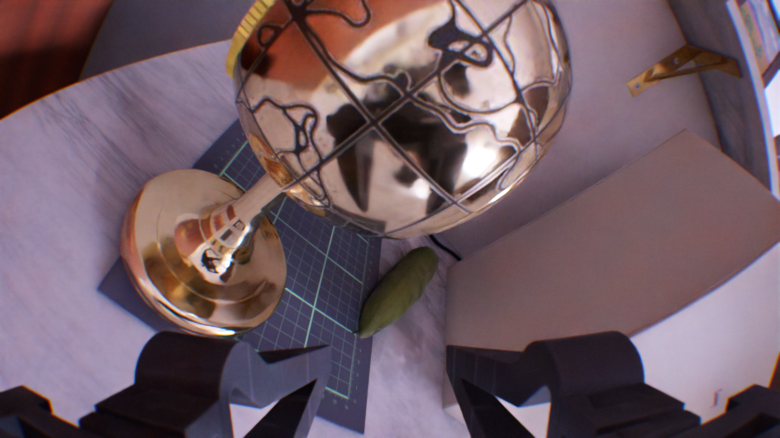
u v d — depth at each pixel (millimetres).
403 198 86
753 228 176
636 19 320
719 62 257
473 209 96
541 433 298
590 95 384
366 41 66
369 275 303
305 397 99
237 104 96
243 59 83
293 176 92
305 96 74
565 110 91
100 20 176
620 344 58
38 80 165
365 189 85
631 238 272
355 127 74
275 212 248
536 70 74
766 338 198
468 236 521
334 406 199
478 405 96
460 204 91
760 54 235
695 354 216
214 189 194
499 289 352
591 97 385
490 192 91
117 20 398
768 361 216
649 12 310
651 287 225
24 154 112
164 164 190
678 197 257
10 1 85
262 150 94
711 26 236
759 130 245
